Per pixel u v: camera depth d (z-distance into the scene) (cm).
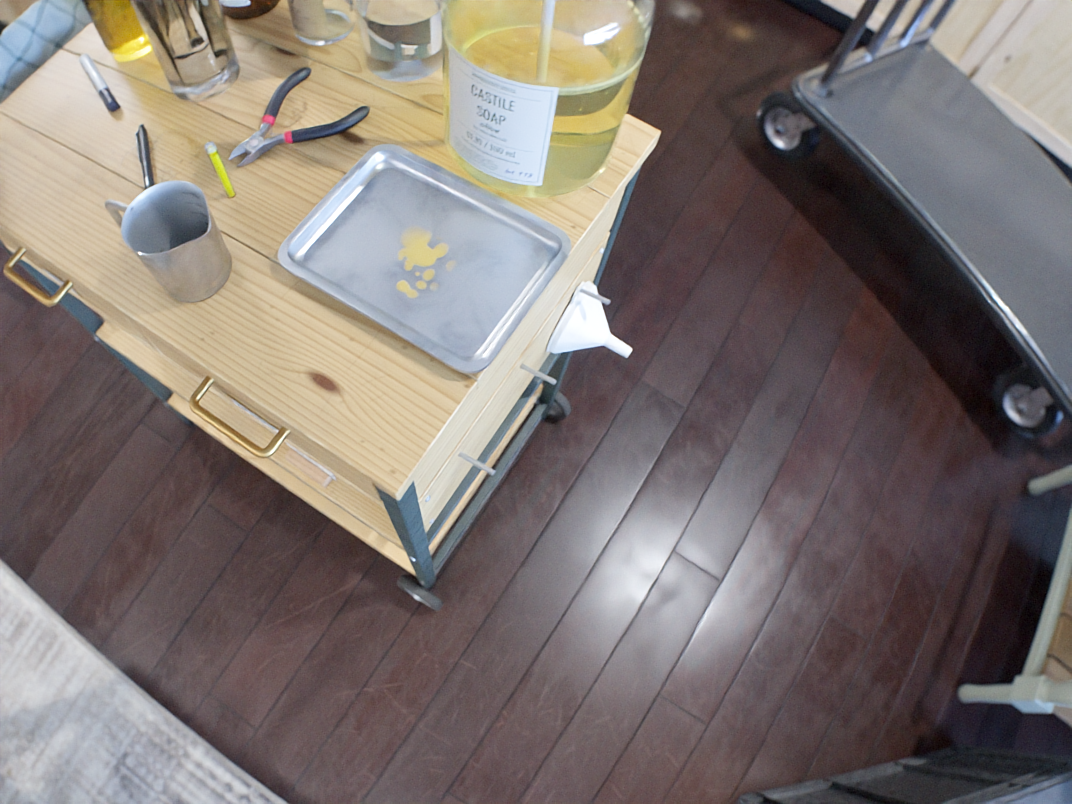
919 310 151.4
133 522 136.1
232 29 64.7
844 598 132.1
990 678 126.7
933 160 130.0
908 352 148.0
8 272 64.0
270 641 130.0
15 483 138.3
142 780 121.6
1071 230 126.6
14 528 135.5
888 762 122.6
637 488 138.5
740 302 150.6
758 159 162.9
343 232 56.2
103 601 131.6
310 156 59.3
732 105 168.3
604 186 58.2
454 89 48.0
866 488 138.6
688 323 148.8
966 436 142.2
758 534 135.9
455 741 125.1
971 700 122.0
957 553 134.6
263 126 59.1
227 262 54.1
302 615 131.4
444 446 61.6
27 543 134.6
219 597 132.2
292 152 59.2
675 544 135.4
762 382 145.2
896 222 158.8
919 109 134.6
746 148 163.9
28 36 63.0
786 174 161.8
